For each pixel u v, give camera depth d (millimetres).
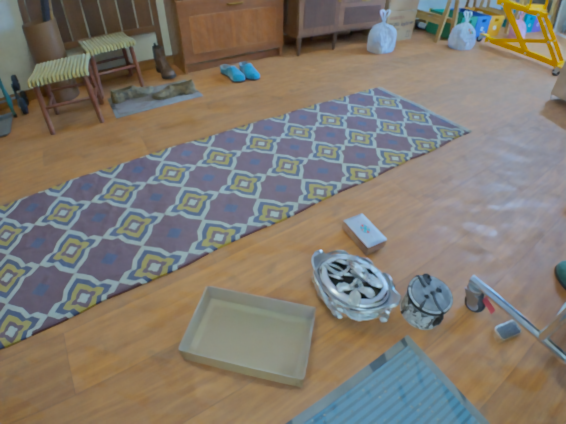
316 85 2116
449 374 770
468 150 1562
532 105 2043
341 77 2237
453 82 2260
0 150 1507
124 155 1467
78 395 707
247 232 1113
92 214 1167
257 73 2144
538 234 1137
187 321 871
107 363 772
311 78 2208
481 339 838
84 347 799
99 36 1984
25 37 1632
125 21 2031
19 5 1605
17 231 1090
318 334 852
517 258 1052
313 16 2389
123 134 1610
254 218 1165
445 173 1409
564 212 1233
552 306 908
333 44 2692
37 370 740
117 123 1698
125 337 828
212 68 2330
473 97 2072
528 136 1705
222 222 1147
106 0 1891
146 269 987
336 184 1322
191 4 1952
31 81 1406
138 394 722
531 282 976
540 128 1790
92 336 823
